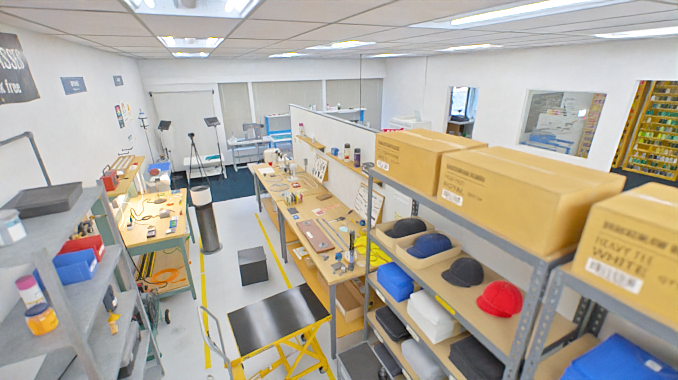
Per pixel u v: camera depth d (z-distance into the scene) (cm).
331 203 359.2
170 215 340.7
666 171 664.2
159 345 279.0
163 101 682.7
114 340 177.0
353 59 854.0
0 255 116.5
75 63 292.9
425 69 750.9
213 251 420.7
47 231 133.9
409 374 197.2
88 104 308.0
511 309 140.5
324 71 829.7
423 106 784.0
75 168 250.8
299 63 793.9
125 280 323.1
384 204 274.8
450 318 172.6
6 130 170.7
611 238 84.7
